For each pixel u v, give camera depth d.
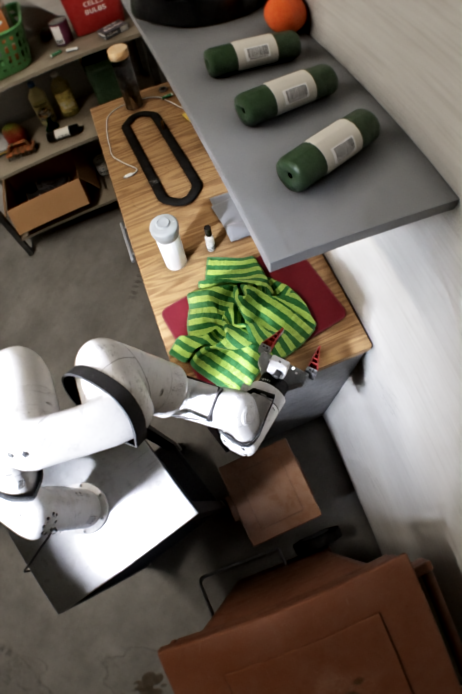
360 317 0.991
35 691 1.453
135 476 0.947
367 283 0.878
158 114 1.304
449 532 0.860
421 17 0.381
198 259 1.087
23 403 0.450
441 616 0.733
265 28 0.652
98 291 2.129
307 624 0.706
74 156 2.035
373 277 0.838
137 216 1.157
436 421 0.777
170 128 1.282
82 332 2.054
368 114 0.481
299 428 1.800
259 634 0.707
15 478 0.551
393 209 0.482
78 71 1.745
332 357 0.964
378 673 0.648
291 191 0.503
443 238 0.554
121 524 0.910
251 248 1.085
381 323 0.884
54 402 0.488
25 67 1.350
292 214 0.490
